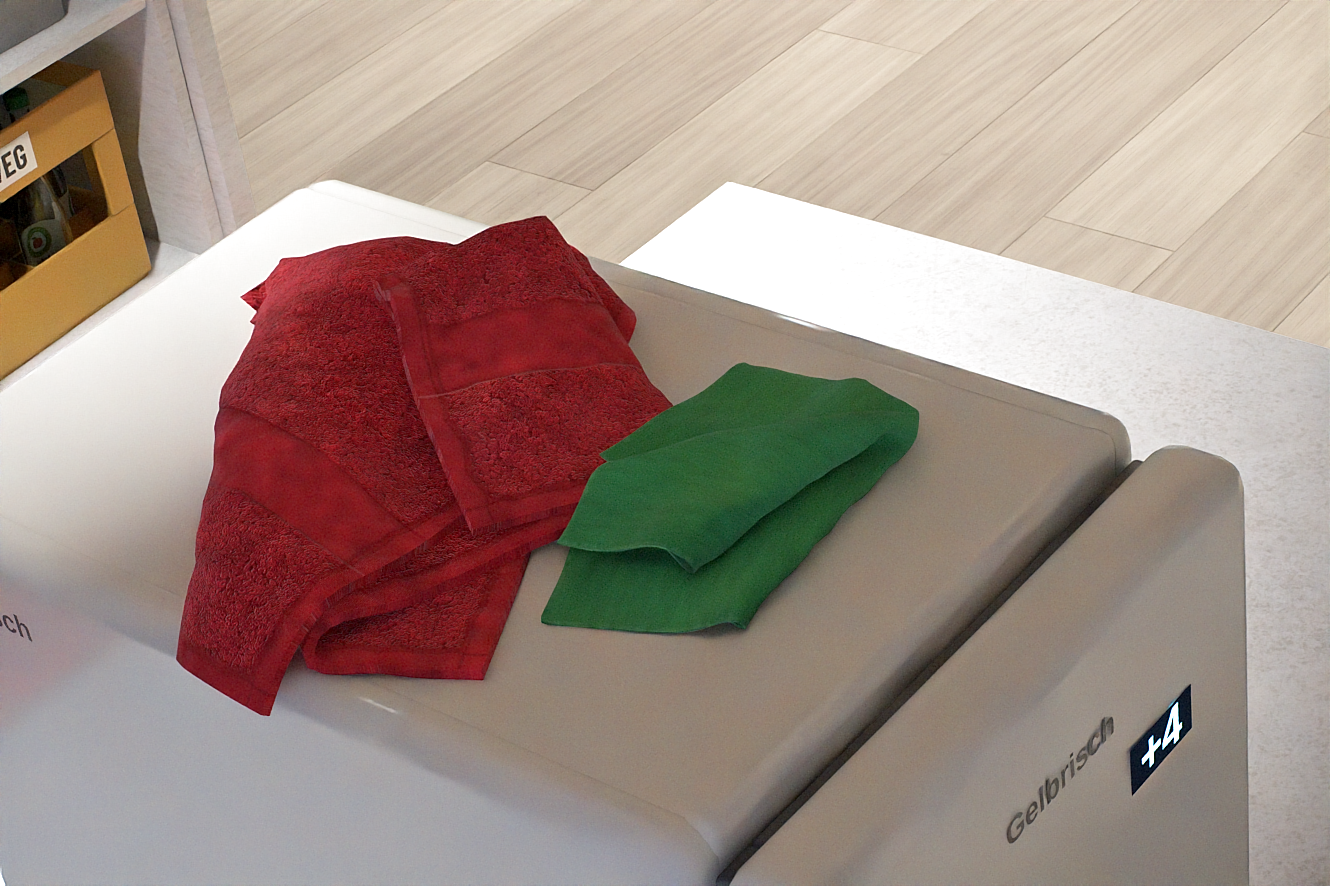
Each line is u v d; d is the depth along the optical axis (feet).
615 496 3.161
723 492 3.112
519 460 3.217
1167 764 3.212
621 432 3.276
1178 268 11.092
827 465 3.148
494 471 3.206
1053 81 12.444
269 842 3.259
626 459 3.188
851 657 2.959
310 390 3.286
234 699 3.045
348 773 3.055
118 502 3.367
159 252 11.087
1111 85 12.350
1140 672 3.086
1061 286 5.612
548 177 12.327
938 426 3.274
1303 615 4.702
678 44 13.189
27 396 3.588
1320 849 4.253
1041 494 3.147
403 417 3.281
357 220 3.840
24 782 3.605
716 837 2.788
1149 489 3.141
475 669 3.002
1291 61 12.327
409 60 13.423
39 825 3.647
